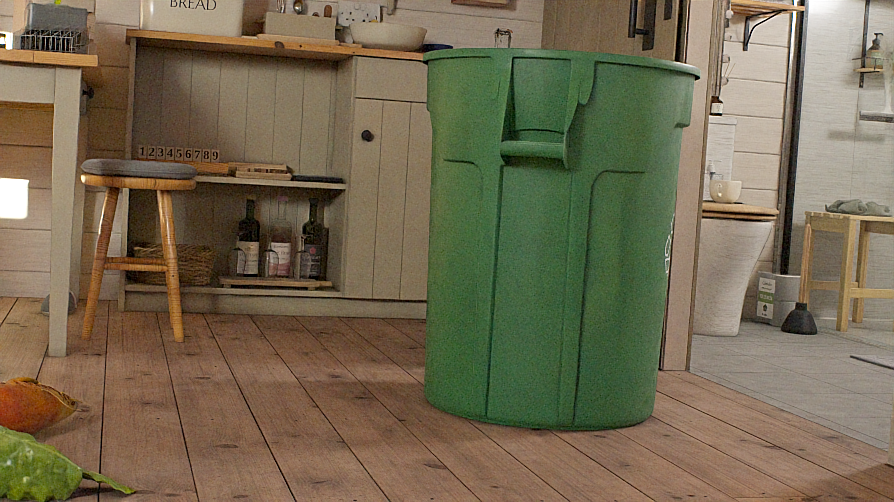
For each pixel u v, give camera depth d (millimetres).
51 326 2998
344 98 4129
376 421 2505
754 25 4641
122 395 2601
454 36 4400
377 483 2028
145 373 2869
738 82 4716
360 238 4040
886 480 2257
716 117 4499
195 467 2053
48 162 4066
